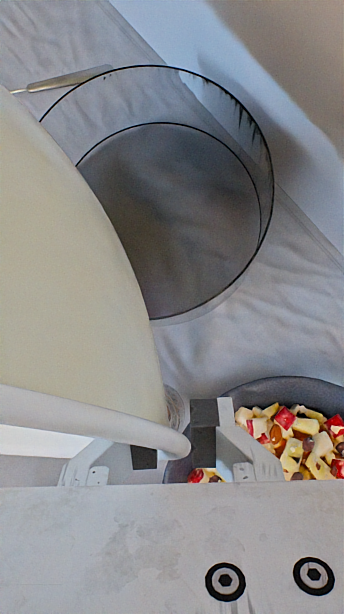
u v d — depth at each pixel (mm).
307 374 500
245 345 509
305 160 423
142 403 109
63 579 100
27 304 82
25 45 569
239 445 144
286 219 519
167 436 104
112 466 149
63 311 89
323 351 501
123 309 115
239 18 348
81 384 87
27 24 571
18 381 74
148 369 121
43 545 107
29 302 82
